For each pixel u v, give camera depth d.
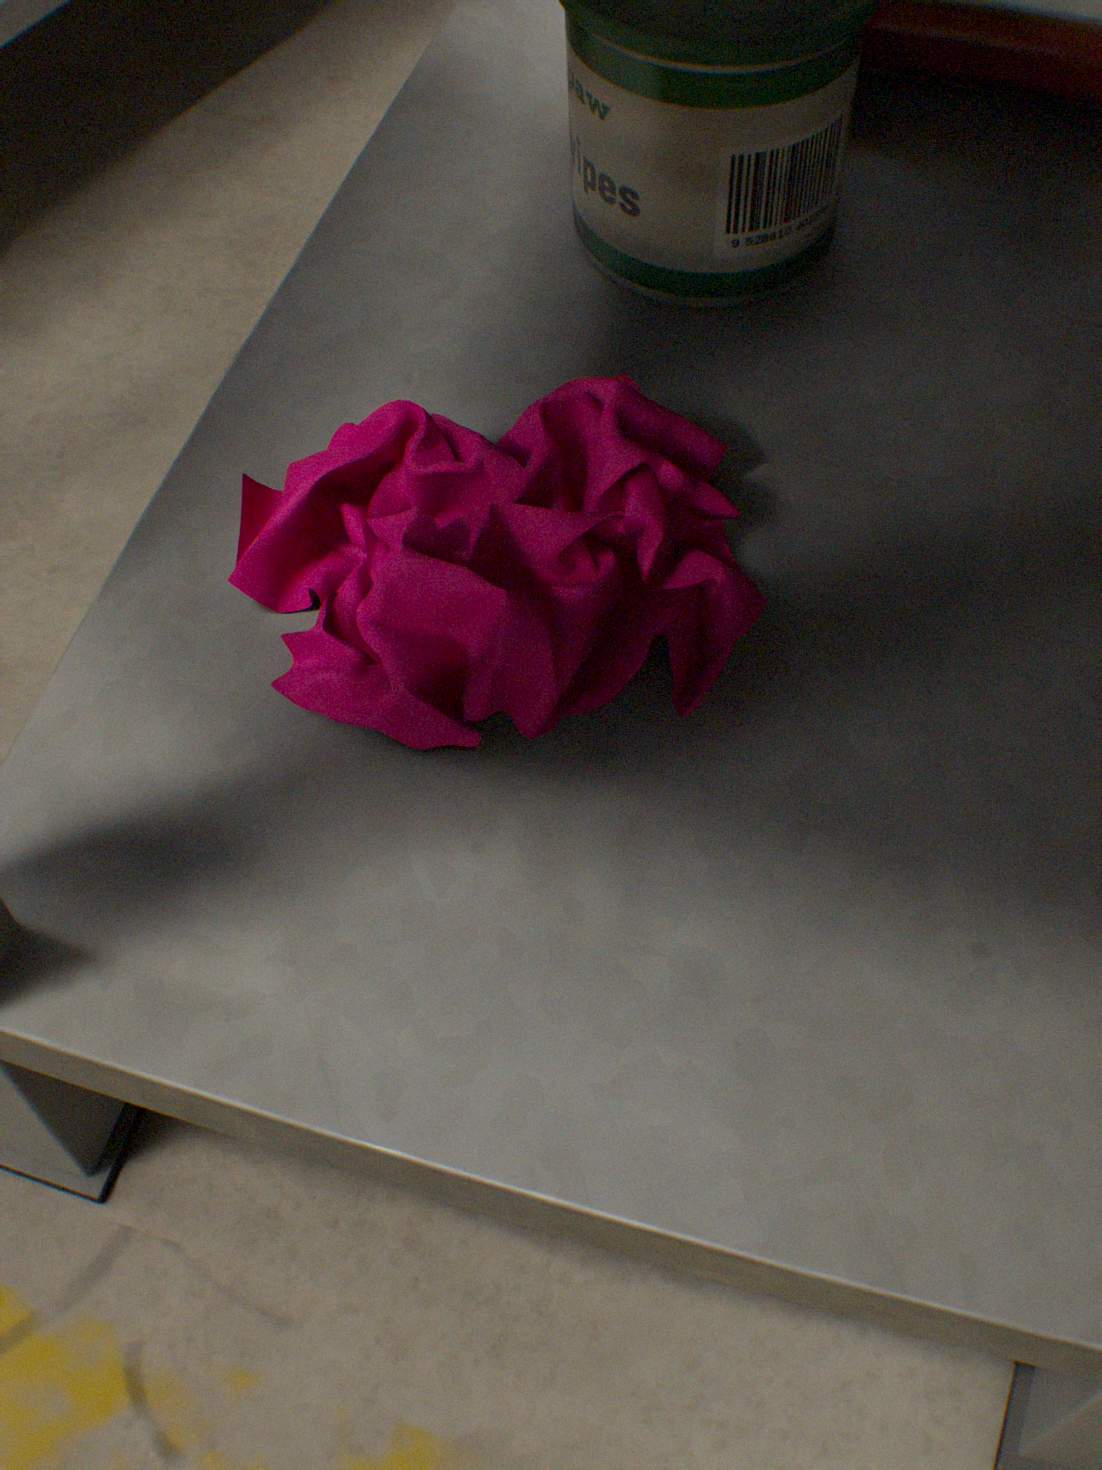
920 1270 0.419
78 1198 0.578
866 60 0.681
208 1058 0.457
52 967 0.474
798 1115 0.444
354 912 0.481
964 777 0.501
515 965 0.471
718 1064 0.452
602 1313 0.551
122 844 0.496
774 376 0.596
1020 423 0.581
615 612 0.537
